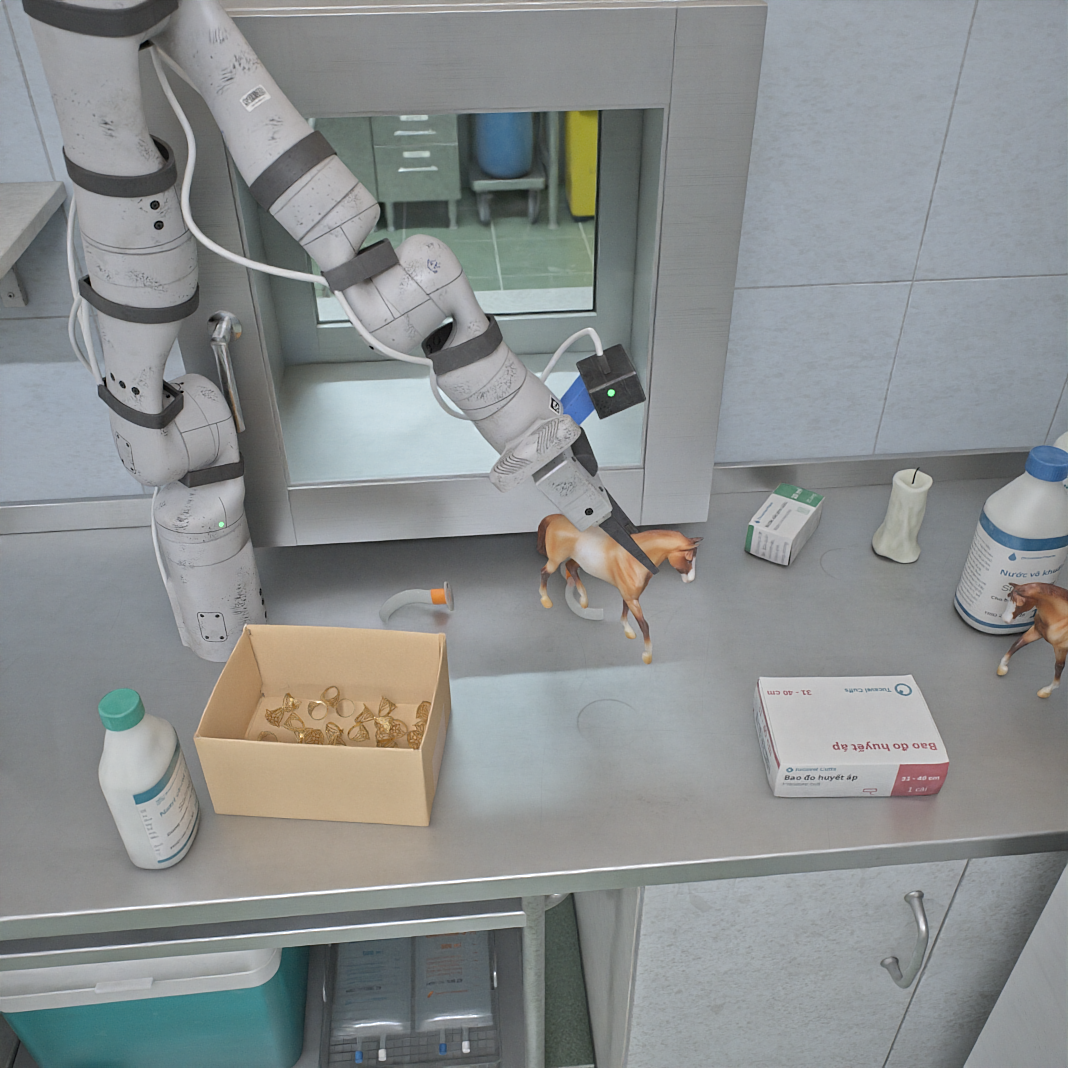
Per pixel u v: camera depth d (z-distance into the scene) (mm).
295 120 797
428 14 922
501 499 1250
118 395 961
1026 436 1452
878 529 1338
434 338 926
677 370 1165
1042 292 1316
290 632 1070
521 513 1266
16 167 1110
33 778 1047
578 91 974
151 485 1025
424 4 939
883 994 1211
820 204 1218
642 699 1131
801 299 1291
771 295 1284
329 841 985
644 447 1228
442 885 950
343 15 916
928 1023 1265
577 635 1213
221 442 1035
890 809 1013
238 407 1096
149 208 830
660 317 1123
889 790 1019
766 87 1132
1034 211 1249
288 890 943
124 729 876
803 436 1416
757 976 1159
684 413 1200
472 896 965
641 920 1071
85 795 1030
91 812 1013
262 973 1337
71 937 1080
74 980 1295
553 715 1113
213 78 795
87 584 1290
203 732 964
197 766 1058
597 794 1029
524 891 968
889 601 1260
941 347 1351
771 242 1241
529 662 1178
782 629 1220
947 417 1419
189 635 1176
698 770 1052
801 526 1303
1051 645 1197
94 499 1359
